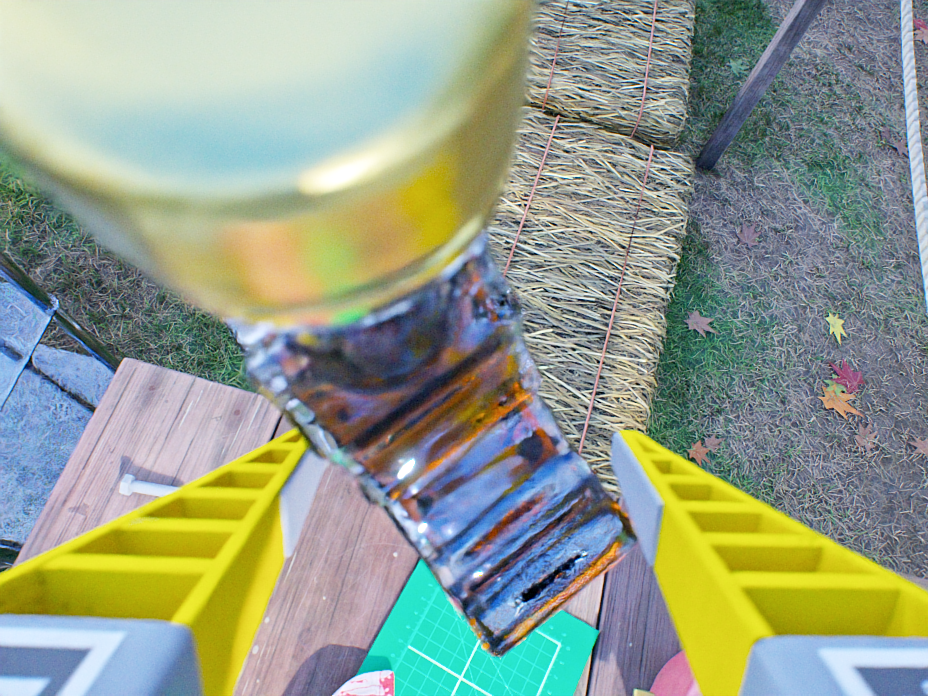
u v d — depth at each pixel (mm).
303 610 412
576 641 420
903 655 68
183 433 451
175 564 81
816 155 1814
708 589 83
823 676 65
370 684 392
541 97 1359
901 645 69
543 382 1057
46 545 411
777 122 1860
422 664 404
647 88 1386
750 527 101
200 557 91
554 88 1348
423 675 402
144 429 449
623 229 1210
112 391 458
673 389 1458
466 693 400
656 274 1171
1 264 827
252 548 89
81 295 1386
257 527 91
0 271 837
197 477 439
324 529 435
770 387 1486
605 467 1009
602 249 1193
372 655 403
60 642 66
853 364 1540
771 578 82
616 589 439
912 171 734
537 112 1337
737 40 1986
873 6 2148
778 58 1400
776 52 1389
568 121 1308
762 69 1434
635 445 126
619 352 1107
